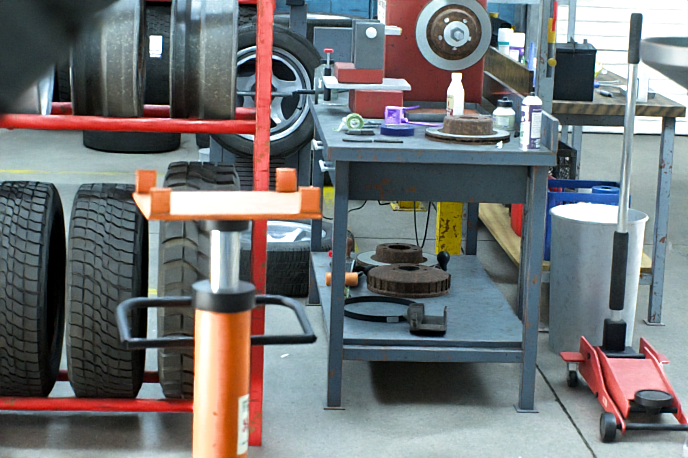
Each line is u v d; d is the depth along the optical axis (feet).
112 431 16.459
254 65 25.378
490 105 20.755
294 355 19.441
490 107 20.547
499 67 22.981
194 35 15.576
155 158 33.617
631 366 17.782
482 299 19.437
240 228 10.664
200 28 15.595
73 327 15.490
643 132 39.755
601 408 17.808
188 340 10.917
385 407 17.563
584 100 20.985
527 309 17.392
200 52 15.545
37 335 15.502
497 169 17.309
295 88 24.587
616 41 39.287
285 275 22.075
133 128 15.676
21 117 15.599
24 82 2.394
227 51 15.494
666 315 22.034
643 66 20.989
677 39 11.282
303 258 22.097
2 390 15.979
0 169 31.618
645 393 16.898
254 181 17.021
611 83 23.294
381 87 19.126
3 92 2.389
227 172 16.110
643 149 37.406
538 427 17.076
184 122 15.699
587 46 20.918
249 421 16.114
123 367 15.727
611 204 21.710
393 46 19.964
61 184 30.238
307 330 11.194
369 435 16.621
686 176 33.775
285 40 24.381
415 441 16.487
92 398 16.206
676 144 38.410
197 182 15.869
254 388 16.052
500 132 17.709
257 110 15.530
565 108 20.775
